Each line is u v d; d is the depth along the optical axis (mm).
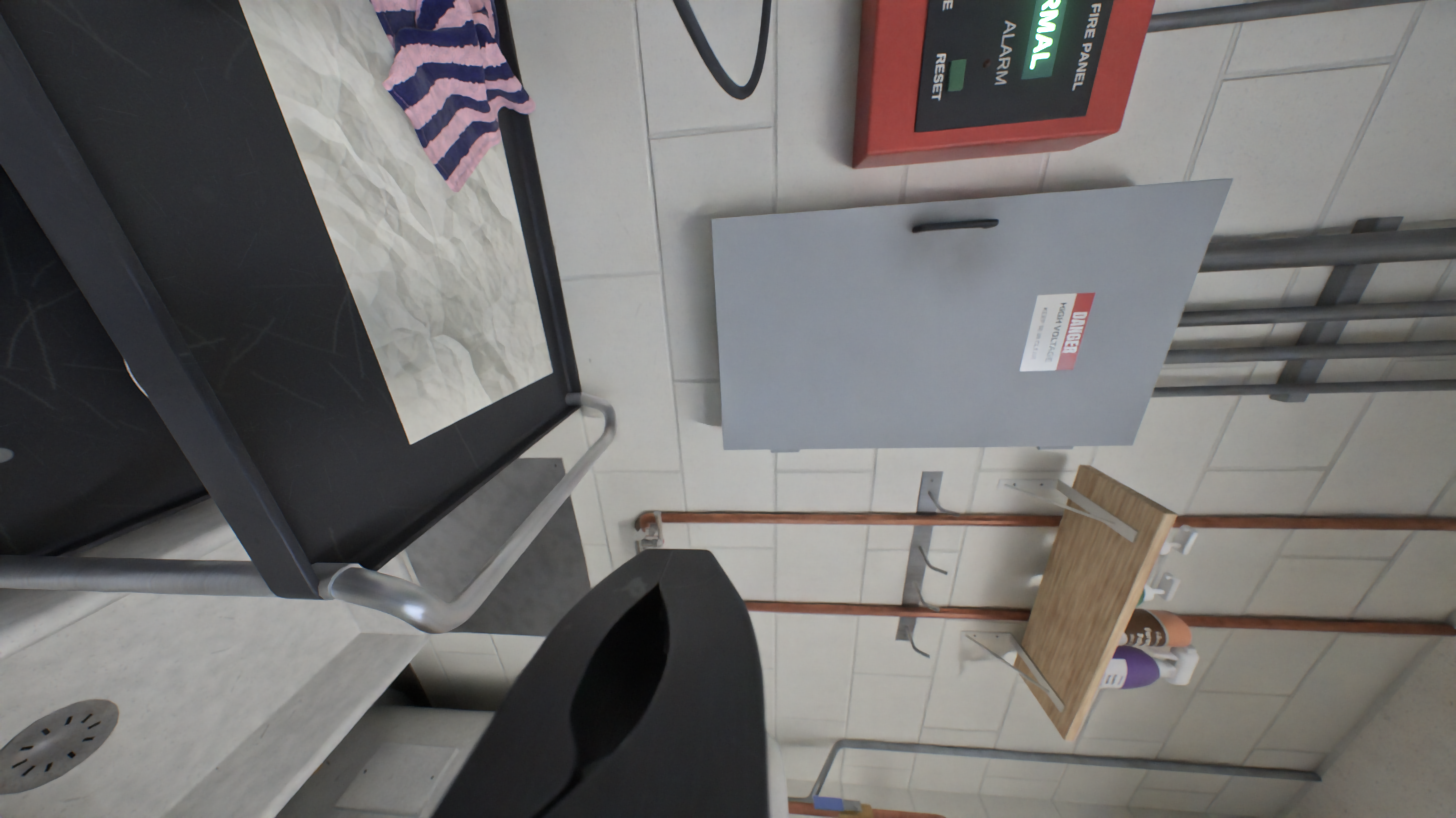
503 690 1072
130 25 193
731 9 493
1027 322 502
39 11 168
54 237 175
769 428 592
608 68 528
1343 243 482
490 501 825
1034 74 431
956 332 515
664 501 786
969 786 1035
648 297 637
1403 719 765
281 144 255
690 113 538
